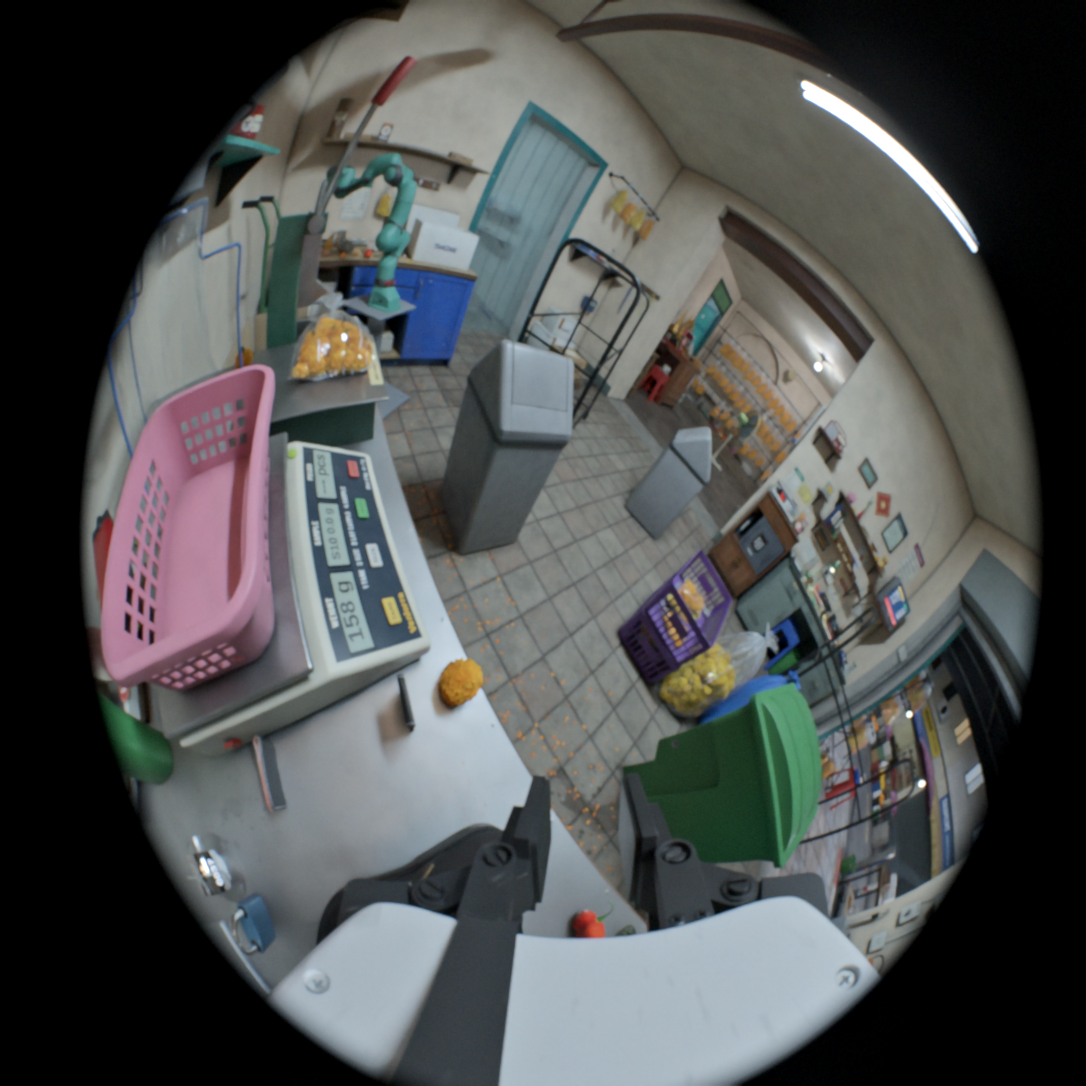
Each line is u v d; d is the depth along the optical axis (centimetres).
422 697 27.9
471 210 157.2
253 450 11.6
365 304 105.5
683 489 201.3
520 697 113.5
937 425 77.4
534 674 122.5
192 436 9.5
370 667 21.3
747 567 240.0
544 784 9.3
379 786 20.2
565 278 270.3
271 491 18.5
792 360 447.7
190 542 9.7
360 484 31.2
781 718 63.5
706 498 366.9
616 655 150.9
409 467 144.0
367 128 50.4
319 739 18.8
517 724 106.5
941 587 83.1
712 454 549.4
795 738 59.8
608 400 359.2
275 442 20.7
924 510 107.8
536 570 154.1
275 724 14.3
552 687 123.3
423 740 25.5
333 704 21.6
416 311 156.1
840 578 196.5
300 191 53.1
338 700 22.2
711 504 366.7
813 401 437.1
